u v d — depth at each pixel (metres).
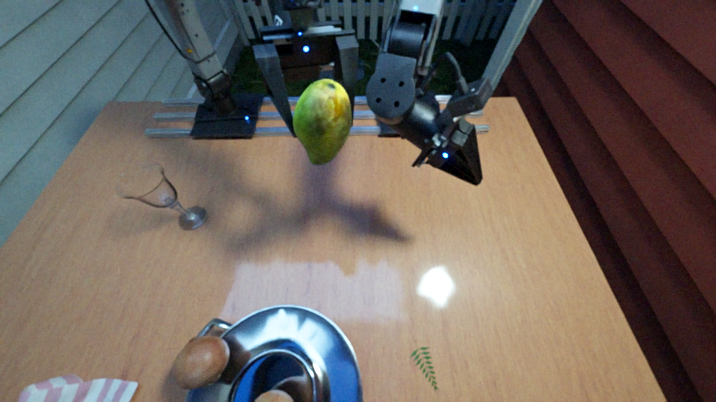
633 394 0.448
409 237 0.597
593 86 0.685
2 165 0.763
